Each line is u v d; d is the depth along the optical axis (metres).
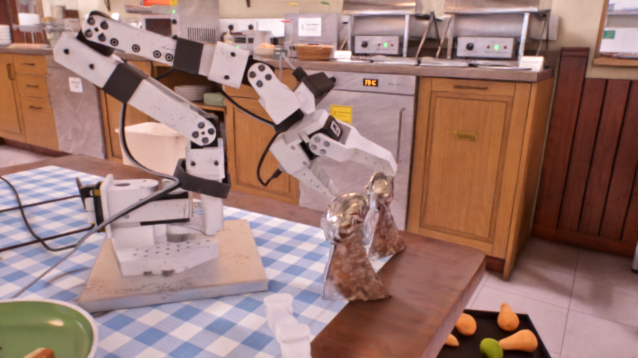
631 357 1.505
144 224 0.428
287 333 0.293
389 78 2.014
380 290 0.403
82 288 0.410
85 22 0.359
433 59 1.982
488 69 1.793
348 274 0.394
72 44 0.361
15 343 0.320
